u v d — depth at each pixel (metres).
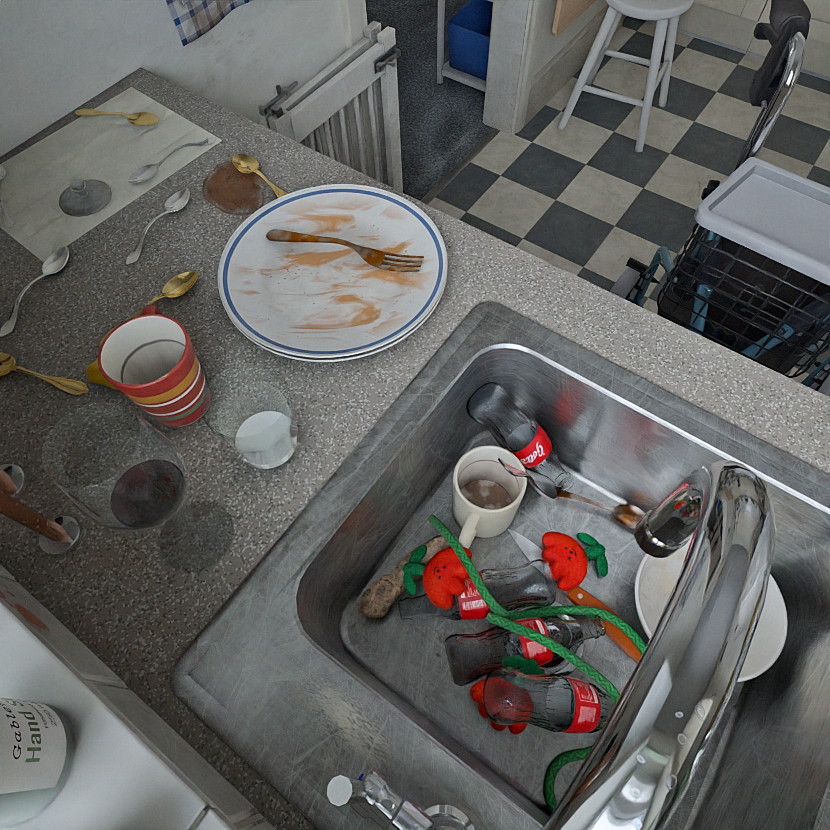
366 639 0.665
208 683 0.488
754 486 0.199
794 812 0.462
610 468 0.708
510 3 1.873
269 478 0.580
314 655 0.497
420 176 2.137
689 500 0.262
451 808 0.437
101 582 0.533
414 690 0.639
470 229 0.740
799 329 0.971
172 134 0.843
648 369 0.633
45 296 0.700
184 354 0.536
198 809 0.319
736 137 2.208
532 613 0.663
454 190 2.098
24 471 0.585
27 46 0.787
